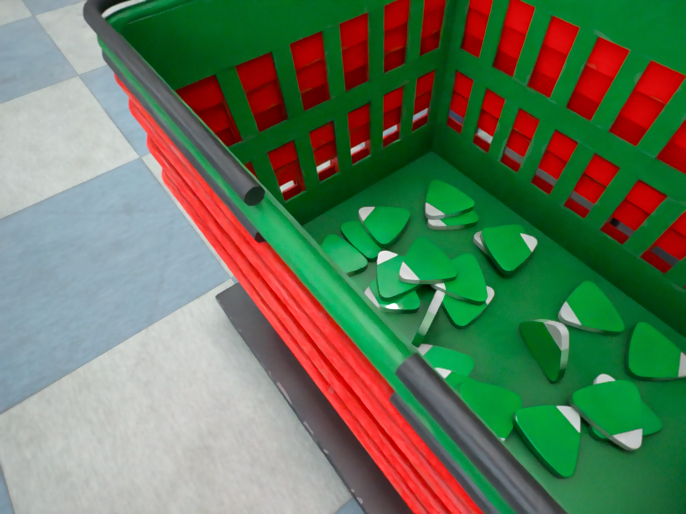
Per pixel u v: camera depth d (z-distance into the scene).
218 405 0.489
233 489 0.441
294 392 0.451
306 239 0.156
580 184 0.384
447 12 0.398
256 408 0.487
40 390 0.503
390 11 0.363
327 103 0.373
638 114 0.326
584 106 0.358
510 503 0.101
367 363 0.151
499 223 0.436
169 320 0.552
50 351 0.530
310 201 0.427
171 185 0.318
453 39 0.417
